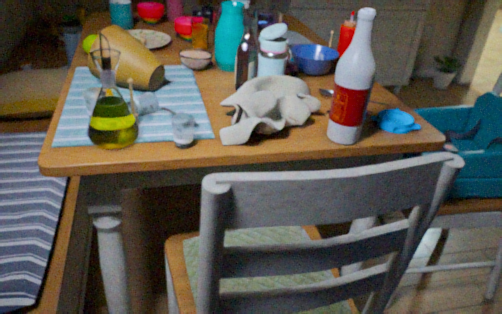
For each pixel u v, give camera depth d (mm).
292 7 2682
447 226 1336
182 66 1290
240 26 1223
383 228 668
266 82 1044
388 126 1010
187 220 1846
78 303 1294
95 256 1631
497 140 1357
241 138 904
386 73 3102
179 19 1493
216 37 1248
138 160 834
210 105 1073
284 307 702
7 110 1498
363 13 818
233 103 971
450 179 597
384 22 2889
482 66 4018
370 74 859
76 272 1302
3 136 1372
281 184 520
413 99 3201
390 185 568
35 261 943
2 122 1558
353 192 550
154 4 1662
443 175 597
